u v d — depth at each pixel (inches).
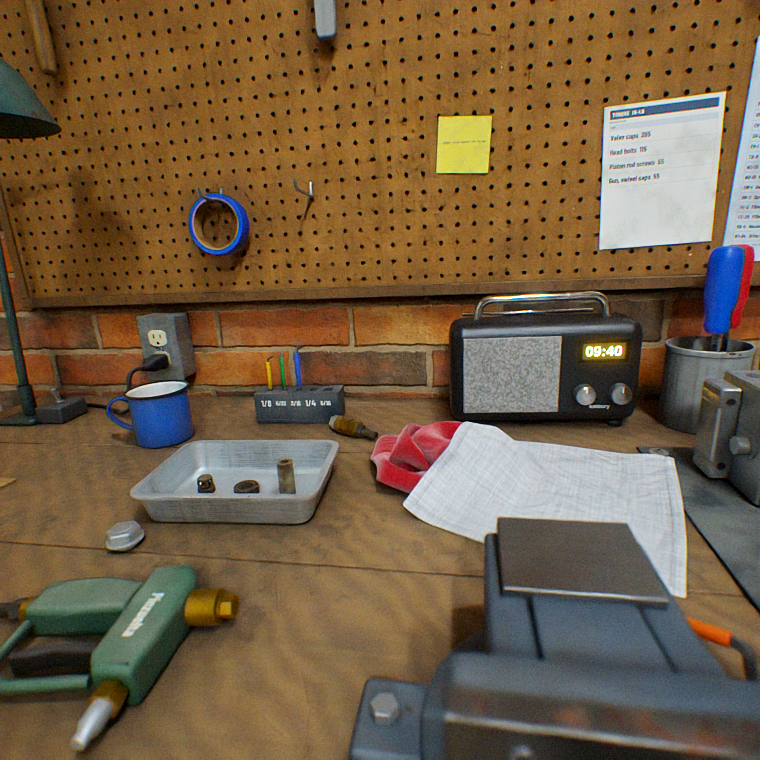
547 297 26.60
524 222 29.64
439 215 29.40
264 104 29.30
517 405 26.96
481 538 17.90
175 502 19.41
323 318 33.64
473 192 28.70
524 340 25.88
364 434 27.13
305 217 30.84
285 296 32.42
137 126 31.01
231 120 29.91
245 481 22.17
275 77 28.76
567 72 26.17
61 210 33.60
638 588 9.73
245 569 16.98
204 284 33.35
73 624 14.08
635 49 25.36
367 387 34.56
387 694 11.11
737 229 26.81
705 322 24.79
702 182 26.46
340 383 34.83
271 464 23.86
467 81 27.10
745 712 5.77
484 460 20.97
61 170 32.76
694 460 21.87
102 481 24.05
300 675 12.72
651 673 6.33
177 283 33.67
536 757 5.79
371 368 34.09
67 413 32.69
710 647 12.90
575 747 5.64
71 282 35.09
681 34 24.84
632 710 5.83
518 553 10.97
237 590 15.97
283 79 28.72
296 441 23.63
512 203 28.51
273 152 30.02
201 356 36.15
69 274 34.93
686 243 27.54
